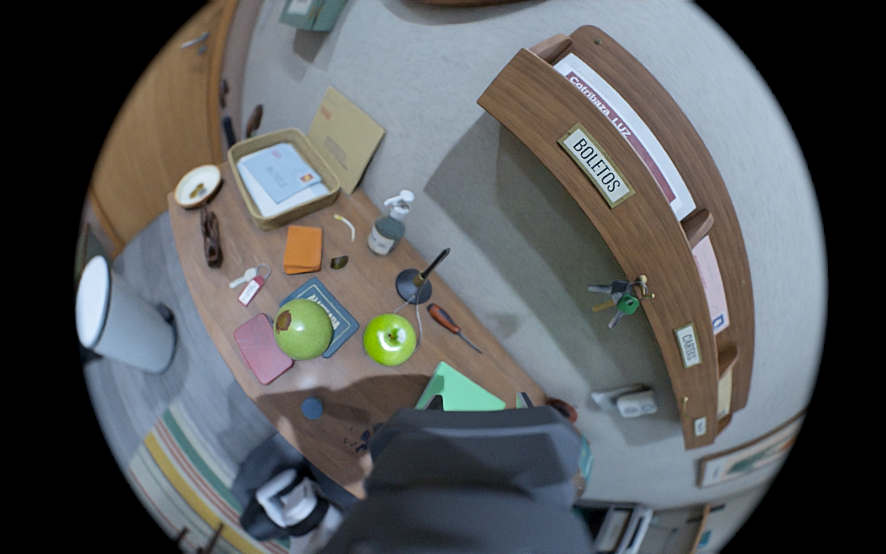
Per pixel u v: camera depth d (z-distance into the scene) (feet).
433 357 1.320
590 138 0.497
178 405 1.361
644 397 1.000
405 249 1.534
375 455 0.341
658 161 0.510
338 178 1.424
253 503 1.064
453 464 0.248
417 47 0.721
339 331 1.045
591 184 0.582
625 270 0.655
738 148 0.232
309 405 0.636
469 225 1.242
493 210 1.108
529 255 1.137
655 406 0.951
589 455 1.543
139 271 1.331
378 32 0.708
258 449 1.673
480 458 0.257
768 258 0.283
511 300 1.374
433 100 0.897
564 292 1.131
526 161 0.873
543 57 0.462
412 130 1.064
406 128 1.073
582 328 1.178
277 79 1.286
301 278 1.084
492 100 0.583
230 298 0.817
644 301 0.657
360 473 0.829
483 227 1.199
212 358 2.076
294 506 0.805
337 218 1.331
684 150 0.422
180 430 1.191
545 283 1.172
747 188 0.279
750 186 0.261
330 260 1.217
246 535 0.908
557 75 0.428
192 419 1.451
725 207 0.393
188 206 0.693
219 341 0.713
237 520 1.005
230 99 1.709
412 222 1.470
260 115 1.259
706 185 0.422
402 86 0.912
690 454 0.984
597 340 1.155
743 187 0.295
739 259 0.416
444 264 1.527
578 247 0.958
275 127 1.771
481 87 0.753
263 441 1.944
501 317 1.504
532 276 1.196
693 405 0.647
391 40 0.730
